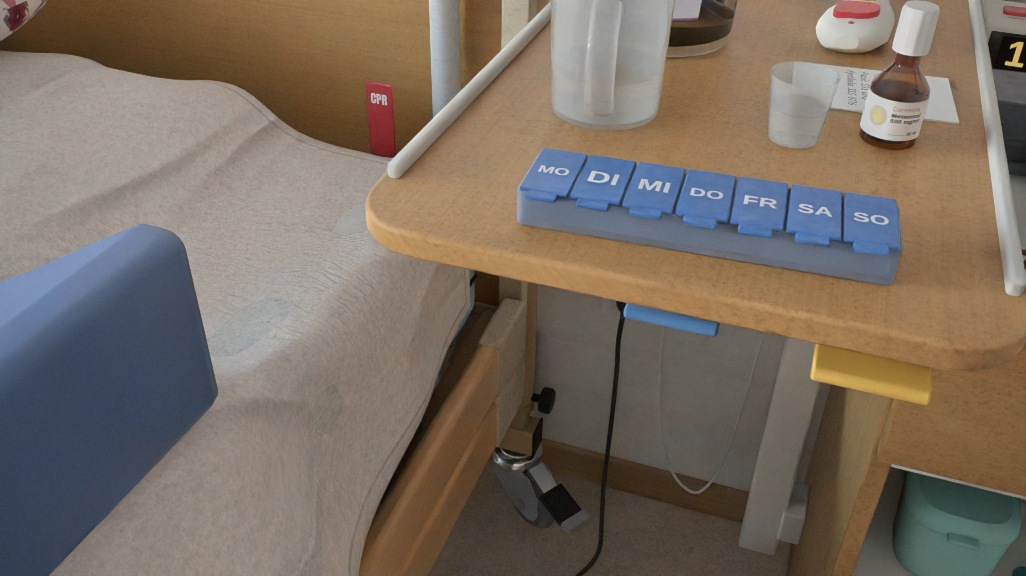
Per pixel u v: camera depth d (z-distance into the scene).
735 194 0.477
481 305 1.259
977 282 0.456
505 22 1.001
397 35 1.083
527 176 0.488
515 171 0.542
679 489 1.476
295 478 0.701
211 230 0.916
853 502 0.744
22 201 0.839
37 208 0.836
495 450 1.414
